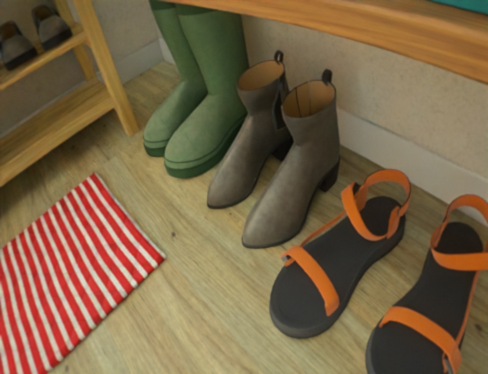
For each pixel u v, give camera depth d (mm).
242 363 435
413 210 553
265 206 536
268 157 662
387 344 395
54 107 913
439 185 543
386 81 536
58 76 969
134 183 738
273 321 449
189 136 681
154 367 449
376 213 529
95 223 656
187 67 750
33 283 581
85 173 804
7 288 582
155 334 484
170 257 580
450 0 130
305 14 178
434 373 358
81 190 740
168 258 579
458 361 341
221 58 640
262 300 495
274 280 514
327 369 410
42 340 490
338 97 647
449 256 393
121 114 831
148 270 554
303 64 675
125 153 828
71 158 868
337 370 406
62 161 868
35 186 813
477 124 439
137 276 549
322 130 512
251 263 543
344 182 627
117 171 782
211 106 696
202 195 672
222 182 614
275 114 619
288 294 468
